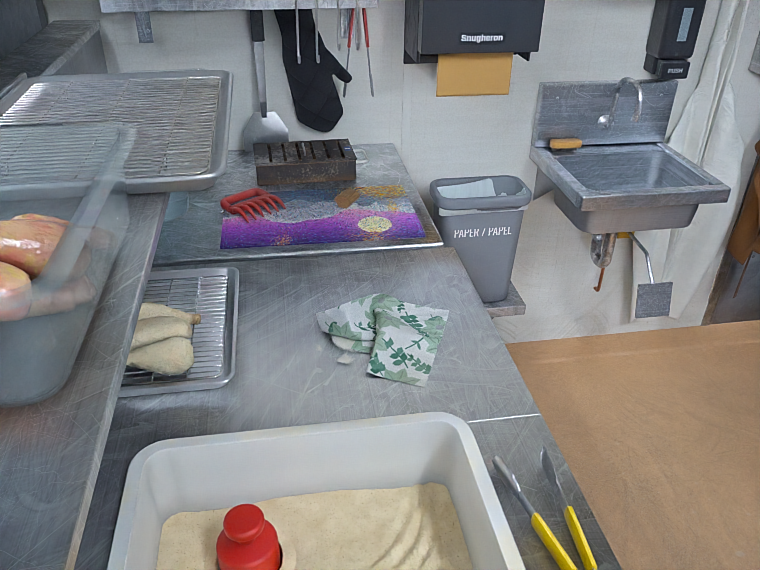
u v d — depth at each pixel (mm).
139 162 753
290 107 1831
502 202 1891
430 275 1284
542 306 2358
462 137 1963
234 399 976
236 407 961
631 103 1954
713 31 1913
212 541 896
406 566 860
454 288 1246
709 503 1937
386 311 1152
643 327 2494
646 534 1843
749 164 2180
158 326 986
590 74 1923
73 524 362
